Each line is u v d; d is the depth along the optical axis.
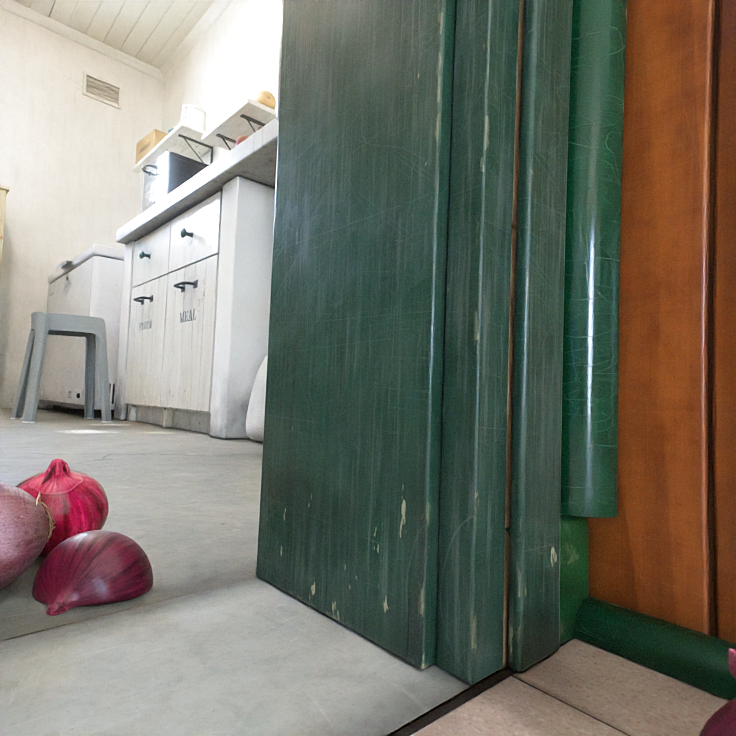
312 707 0.244
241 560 0.449
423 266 0.295
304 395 0.375
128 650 0.292
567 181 0.342
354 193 0.347
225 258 1.657
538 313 0.296
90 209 3.522
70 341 2.742
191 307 1.845
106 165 3.596
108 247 2.531
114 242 3.619
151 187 2.509
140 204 3.741
